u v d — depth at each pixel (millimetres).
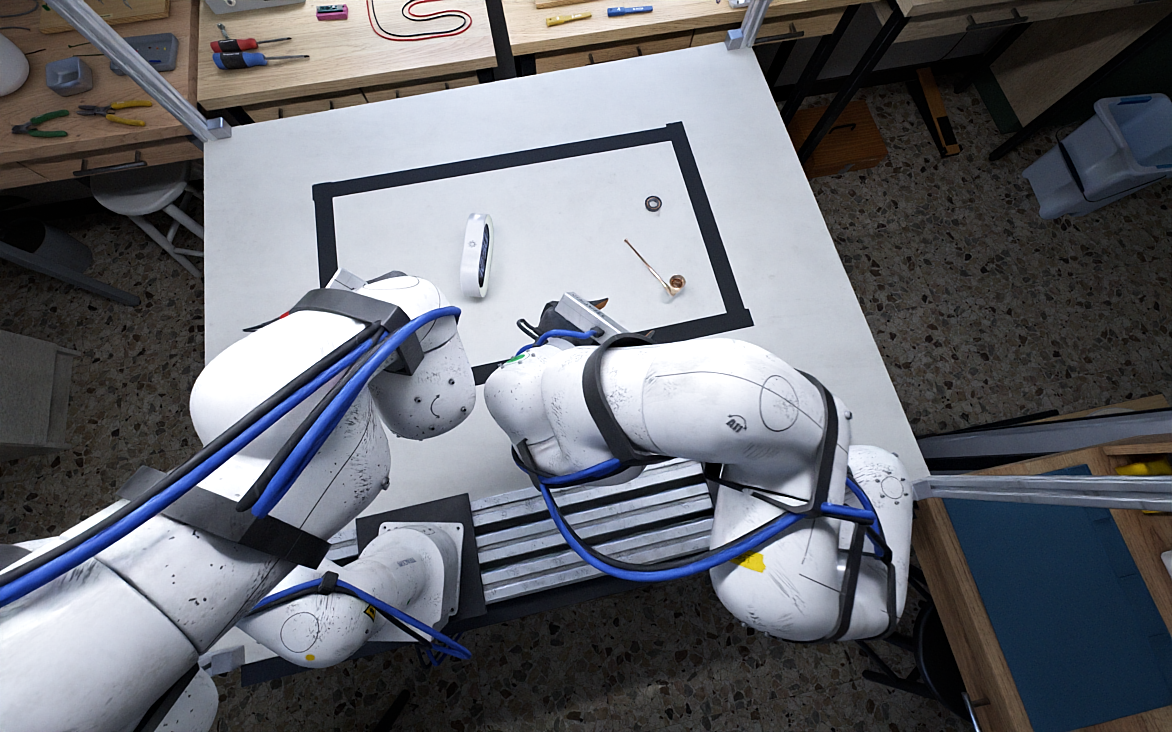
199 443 1542
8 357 1389
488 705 1343
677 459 684
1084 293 1709
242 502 186
